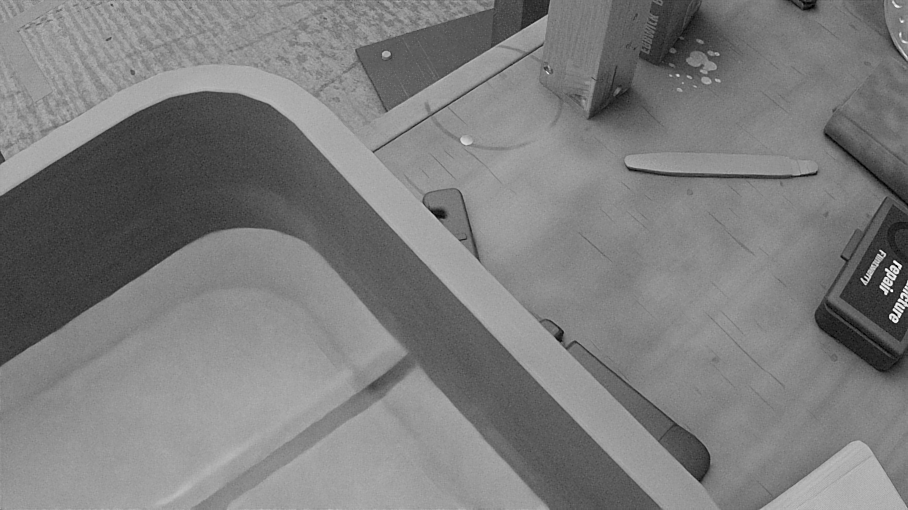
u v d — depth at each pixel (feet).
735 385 1.407
